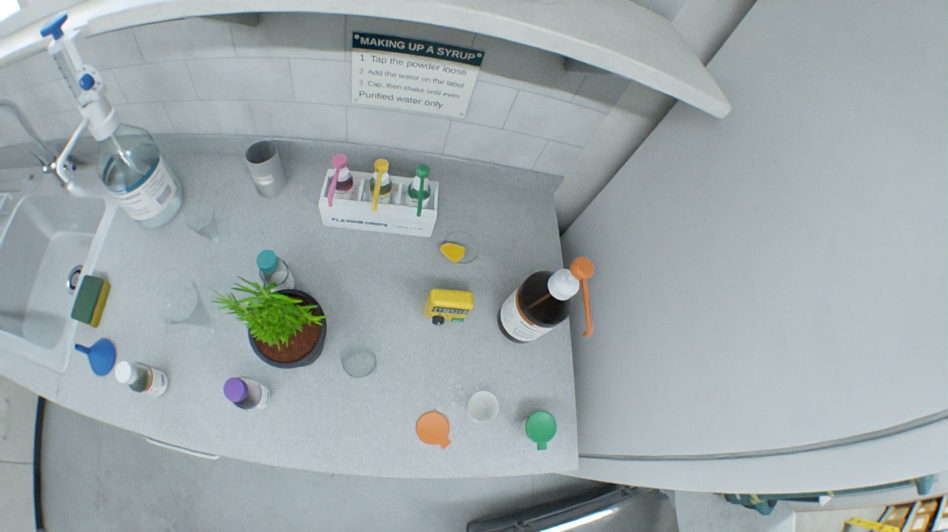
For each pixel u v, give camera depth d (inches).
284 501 44.25
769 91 12.76
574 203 34.84
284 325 17.29
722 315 16.06
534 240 29.99
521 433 23.03
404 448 20.96
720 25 15.82
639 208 24.20
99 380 16.56
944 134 4.08
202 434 17.85
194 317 20.74
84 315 16.86
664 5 15.40
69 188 20.74
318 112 23.79
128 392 17.13
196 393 18.80
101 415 15.67
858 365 8.15
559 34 10.63
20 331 18.60
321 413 20.63
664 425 18.95
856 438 7.58
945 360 4.27
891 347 6.78
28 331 19.50
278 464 18.56
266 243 24.33
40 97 14.68
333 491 46.98
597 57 11.32
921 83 4.54
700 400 16.59
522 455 22.38
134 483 36.92
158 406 17.56
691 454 16.30
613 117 24.41
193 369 19.36
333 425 20.51
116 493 34.69
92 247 19.82
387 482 49.60
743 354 14.31
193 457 42.69
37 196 19.29
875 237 7.86
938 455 3.52
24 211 19.02
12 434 22.79
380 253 26.22
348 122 24.93
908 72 5.01
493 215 30.08
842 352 9.01
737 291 15.22
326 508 45.52
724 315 15.92
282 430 19.53
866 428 7.09
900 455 5.21
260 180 23.86
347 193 24.00
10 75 10.74
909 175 6.06
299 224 25.61
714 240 17.08
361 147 27.13
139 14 7.59
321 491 46.50
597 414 26.33
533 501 52.94
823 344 10.00
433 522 48.32
